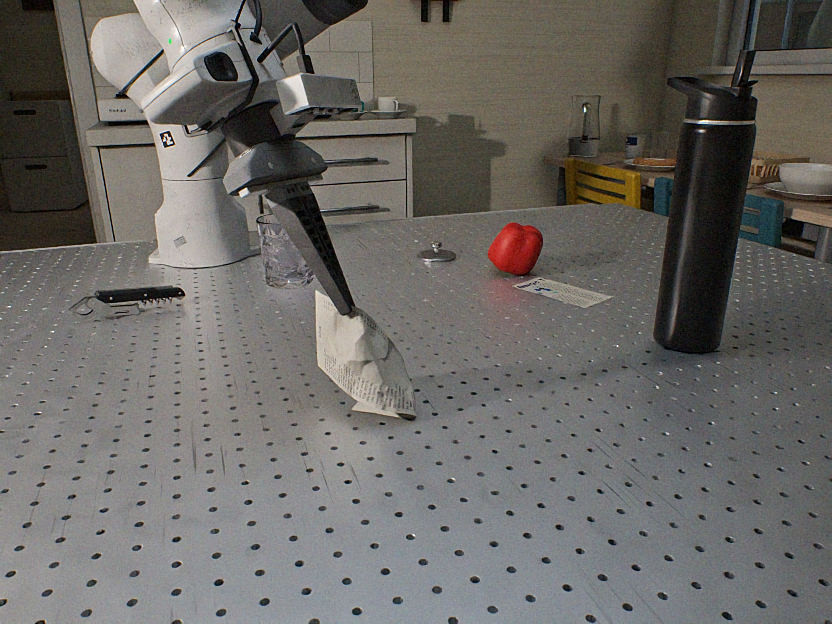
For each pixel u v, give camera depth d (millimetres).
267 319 820
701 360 690
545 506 461
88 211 5277
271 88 526
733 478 487
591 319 809
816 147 2060
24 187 5189
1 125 5000
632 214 1419
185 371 676
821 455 515
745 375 654
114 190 1710
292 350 726
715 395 614
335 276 553
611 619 362
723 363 682
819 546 418
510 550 416
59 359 707
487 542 423
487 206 2568
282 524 442
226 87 480
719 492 471
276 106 519
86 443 543
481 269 1023
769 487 476
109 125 1759
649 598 376
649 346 727
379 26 2196
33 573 399
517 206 2616
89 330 789
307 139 1841
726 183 639
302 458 519
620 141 2682
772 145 2214
